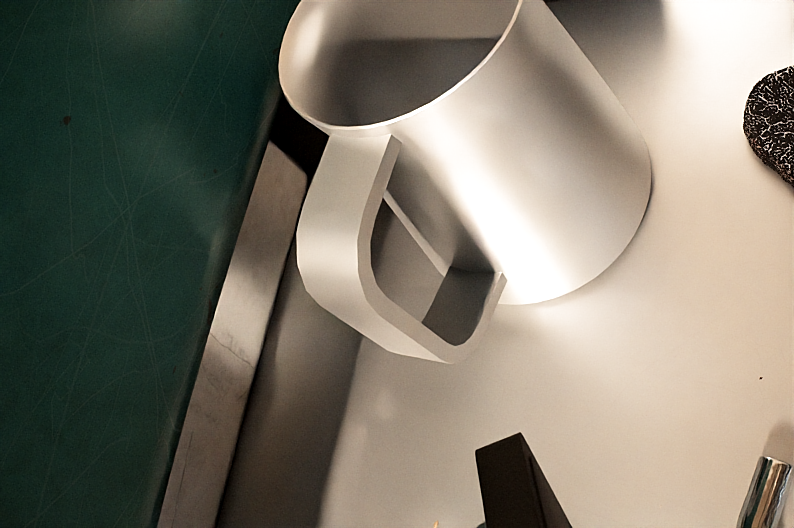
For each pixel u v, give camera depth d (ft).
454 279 0.821
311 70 0.743
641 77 0.915
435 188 0.700
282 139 1.162
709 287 0.776
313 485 0.898
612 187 0.772
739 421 0.708
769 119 0.788
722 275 0.774
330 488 0.886
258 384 0.996
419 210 0.744
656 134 0.875
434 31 0.841
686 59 0.895
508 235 0.751
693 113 0.863
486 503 0.202
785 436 0.681
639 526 0.712
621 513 0.726
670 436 0.735
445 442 0.845
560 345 0.829
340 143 0.649
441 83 0.911
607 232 0.794
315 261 0.630
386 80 0.850
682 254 0.804
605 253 0.810
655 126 0.880
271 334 1.019
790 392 0.695
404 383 0.898
